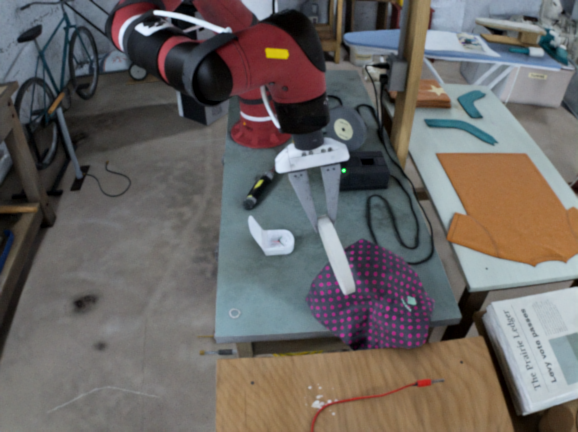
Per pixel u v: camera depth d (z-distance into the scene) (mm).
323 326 950
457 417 782
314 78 617
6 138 1978
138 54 658
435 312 970
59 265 2205
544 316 961
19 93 2353
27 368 1744
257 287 1028
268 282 1039
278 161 718
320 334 952
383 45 2035
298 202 1244
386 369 870
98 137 3120
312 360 889
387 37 2124
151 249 2297
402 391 832
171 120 3260
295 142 696
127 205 2554
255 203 1242
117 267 2203
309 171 1348
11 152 2039
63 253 2269
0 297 1801
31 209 2121
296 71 599
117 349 1853
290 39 572
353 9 3833
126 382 1736
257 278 1048
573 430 800
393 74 1254
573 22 4407
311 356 896
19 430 1520
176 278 2156
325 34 3833
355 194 1270
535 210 1307
